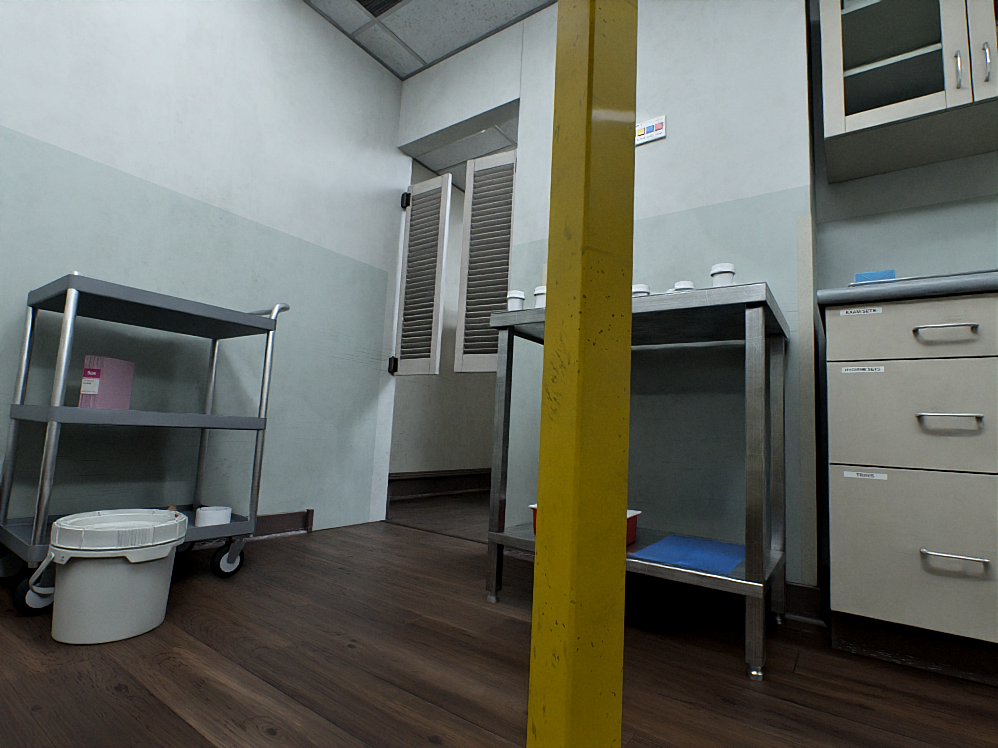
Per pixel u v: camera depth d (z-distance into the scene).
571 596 0.177
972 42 1.360
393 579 1.622
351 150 2.498
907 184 1.681
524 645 1.170
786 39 1.648
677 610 1.463
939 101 1.389
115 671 0.947
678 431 1.703
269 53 2.147
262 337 2.100
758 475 1.093
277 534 2.118
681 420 1.701
